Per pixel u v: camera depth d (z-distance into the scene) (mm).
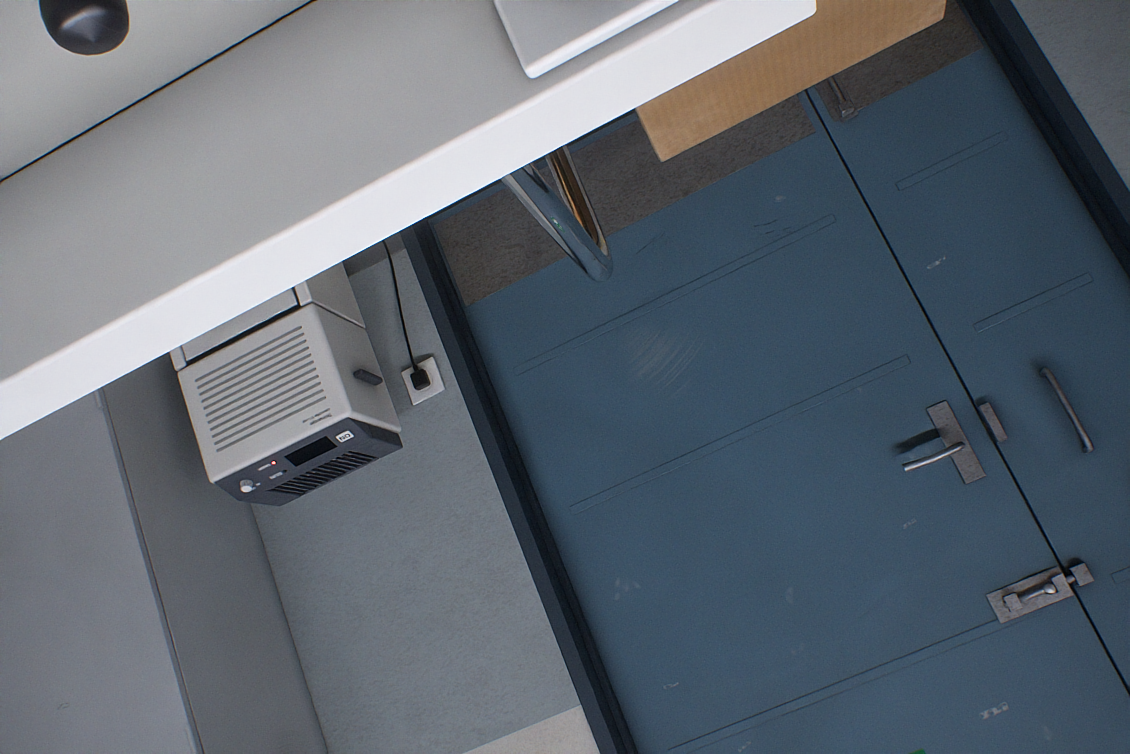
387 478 2330
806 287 2244
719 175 2344
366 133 446
